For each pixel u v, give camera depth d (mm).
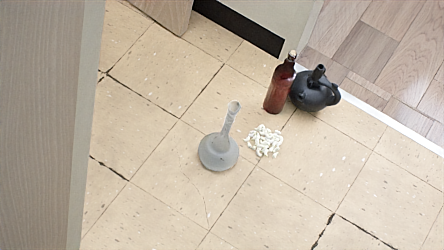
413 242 2942
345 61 3333
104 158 2915
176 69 3172
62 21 1300
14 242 1636
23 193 1541
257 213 2901
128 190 2865
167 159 2956
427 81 3351
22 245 1693
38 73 1319
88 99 1722
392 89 3298
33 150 1475
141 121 3022
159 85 3119
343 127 3158
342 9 3482
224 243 2819
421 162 3133
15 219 1573
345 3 3503
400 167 3104
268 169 3004
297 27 3111
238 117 3102
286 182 2987
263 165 3009
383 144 3147
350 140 3132
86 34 1526
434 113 3269
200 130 3044
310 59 3307
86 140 1908
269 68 3249
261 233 2862
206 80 3168
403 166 3109
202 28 3300
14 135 1358
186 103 3097
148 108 3057
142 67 3150
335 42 3377
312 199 2968
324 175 3030
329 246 2878
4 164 1382
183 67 3182
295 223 2905
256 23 3223
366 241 2913
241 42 3295
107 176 2880
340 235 2909
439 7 3589
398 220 2980
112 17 3255
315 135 3117
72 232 2143
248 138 3046
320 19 3430
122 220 2800
